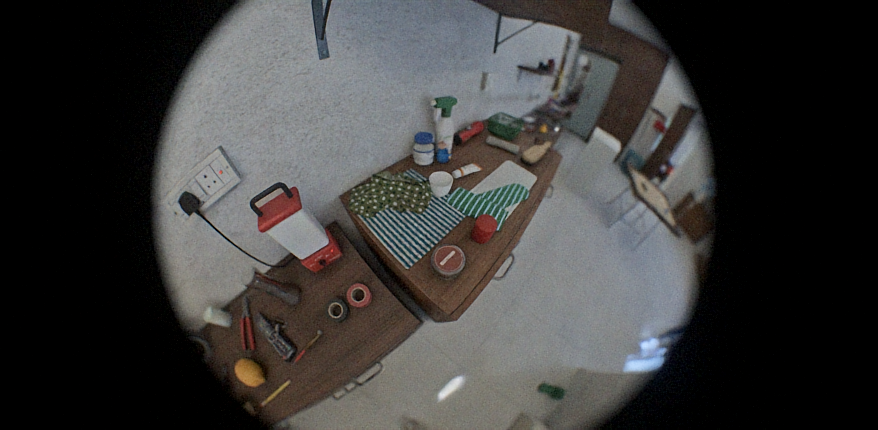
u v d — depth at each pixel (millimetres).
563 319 934
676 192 1514
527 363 758
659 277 943
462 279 356
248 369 143
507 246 413
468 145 703
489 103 838
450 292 337
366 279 418
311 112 299
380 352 298
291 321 306
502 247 408
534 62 939
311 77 250
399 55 358
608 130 2425
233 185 209
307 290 373
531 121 1276
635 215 1626
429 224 443
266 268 380
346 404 537
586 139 2975
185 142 98
